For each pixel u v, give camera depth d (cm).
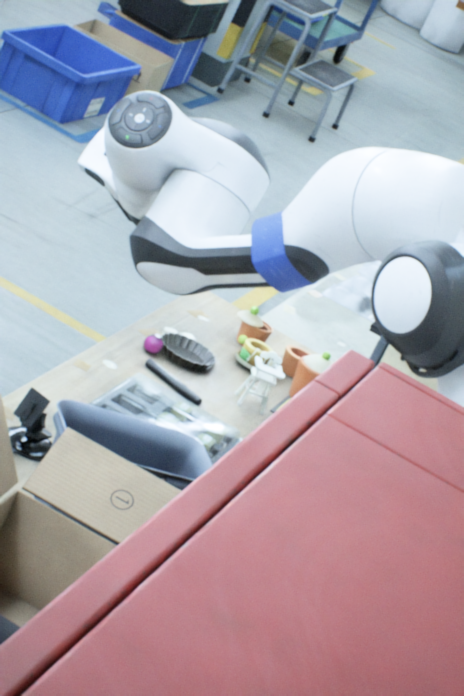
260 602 70.6
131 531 220.1
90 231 592.6
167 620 66.5
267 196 709.3
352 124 869.5
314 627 70.7
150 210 200.4
